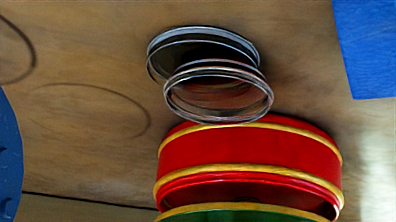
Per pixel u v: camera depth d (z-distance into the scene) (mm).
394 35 180
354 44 186
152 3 209
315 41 224
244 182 262
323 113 277
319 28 216
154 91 269
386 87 209
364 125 285
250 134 269
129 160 349
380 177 346
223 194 299
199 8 210
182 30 220
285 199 300
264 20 214
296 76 248
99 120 301
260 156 264
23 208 411
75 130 314
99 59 247
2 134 83
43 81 267
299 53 232
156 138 317
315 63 238
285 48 229
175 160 282
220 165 264
